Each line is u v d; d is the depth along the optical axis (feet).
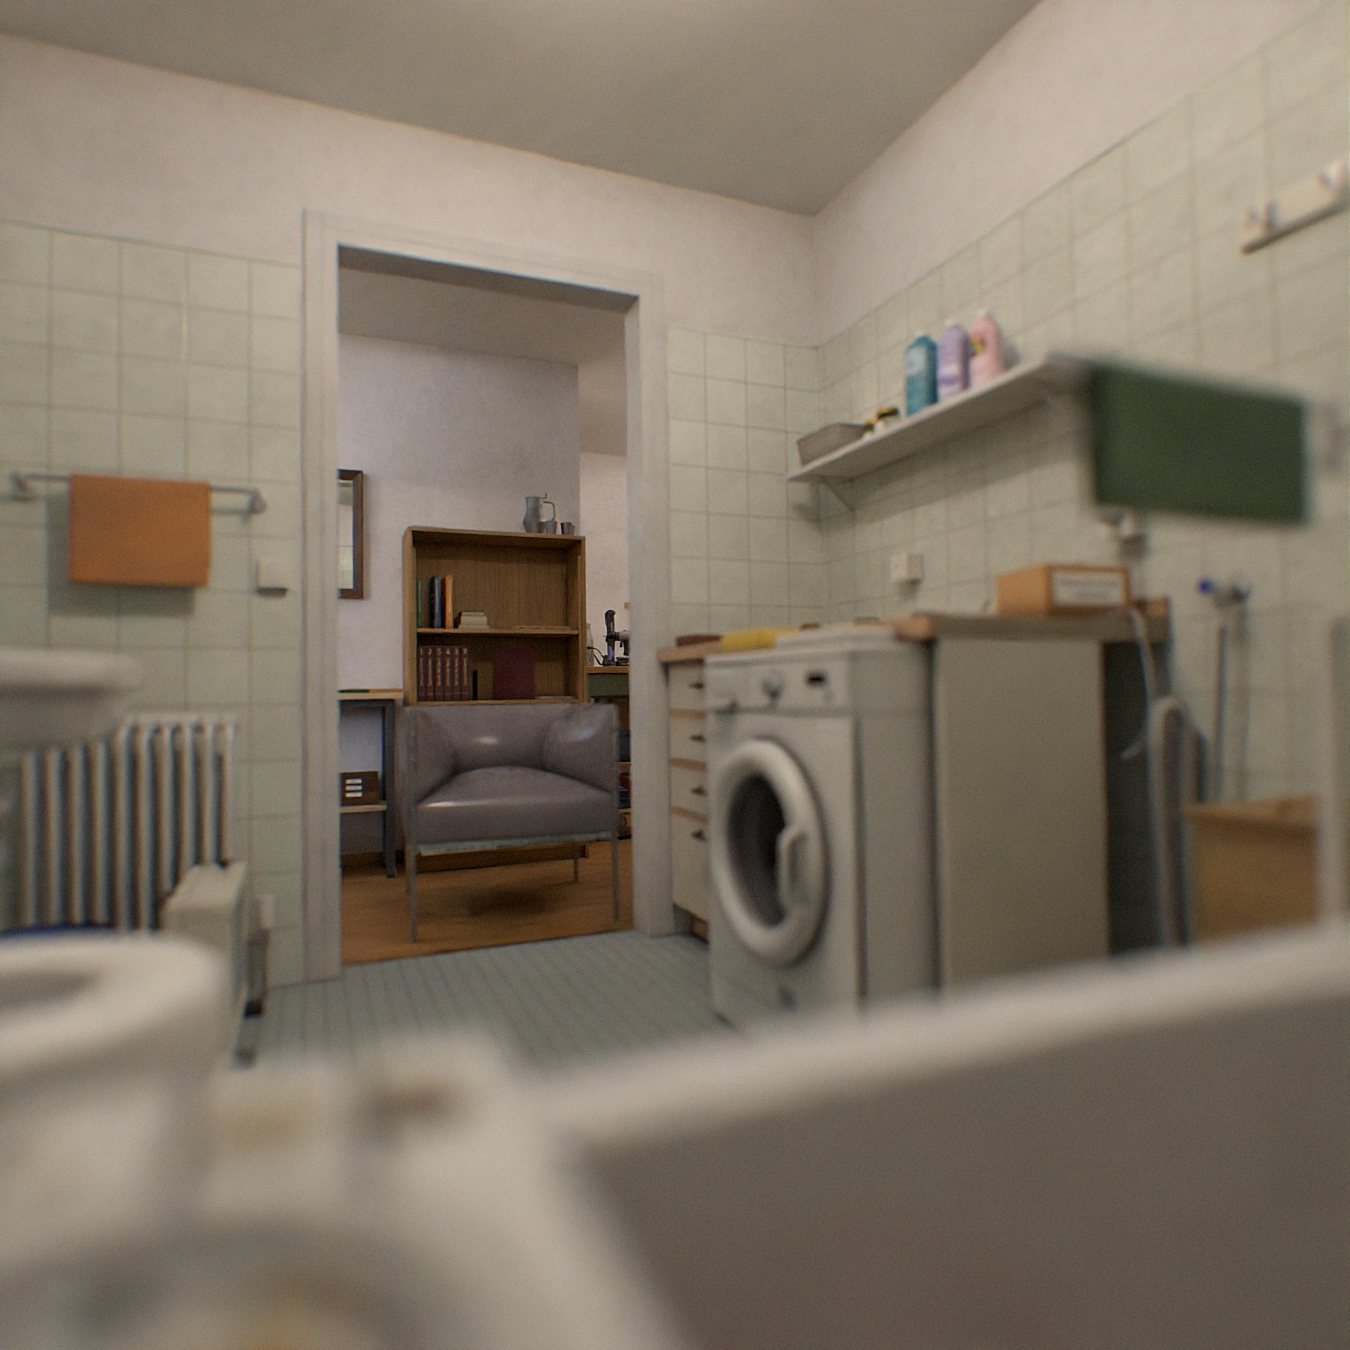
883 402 8.778
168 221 7.432
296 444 7.771
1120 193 6.195
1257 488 2.696
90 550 6.926
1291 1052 1.951
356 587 12.867
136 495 7.062
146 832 6.847
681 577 9.191
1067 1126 1.738
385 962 8.201
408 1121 1.158
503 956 8.338
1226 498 2.641
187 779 6.962
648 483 9.039
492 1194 1.005
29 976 2.837
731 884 6.218
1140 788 6.068
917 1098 1.616
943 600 7.957
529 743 10.990
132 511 7.048
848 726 5.005
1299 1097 1.945
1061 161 6.685
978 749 5.190
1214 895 4.256
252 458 7.628
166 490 7.146
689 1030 6.454
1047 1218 1.701
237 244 7.636
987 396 6.684
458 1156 1.089
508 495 13.872
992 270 7.366
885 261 8.742
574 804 9.467
